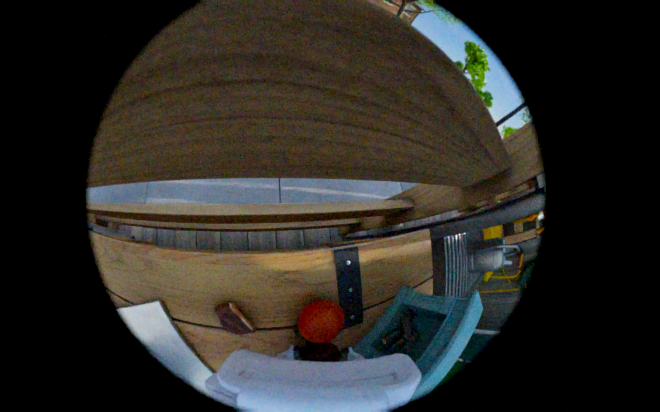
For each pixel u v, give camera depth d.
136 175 0.067
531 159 0.064
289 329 0.165
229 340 0.132
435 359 0.066
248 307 0.161
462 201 0.233
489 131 0.055
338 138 0.076
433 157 0.099
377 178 0.138
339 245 0.229
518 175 0.100
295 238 0.787
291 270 0.194
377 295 0.213
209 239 0.658
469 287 0.433
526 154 0.074
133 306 0.075
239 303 0.159
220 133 0.059
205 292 0.149
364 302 0.204
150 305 0.096
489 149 0.077
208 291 0.151
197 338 0.114
